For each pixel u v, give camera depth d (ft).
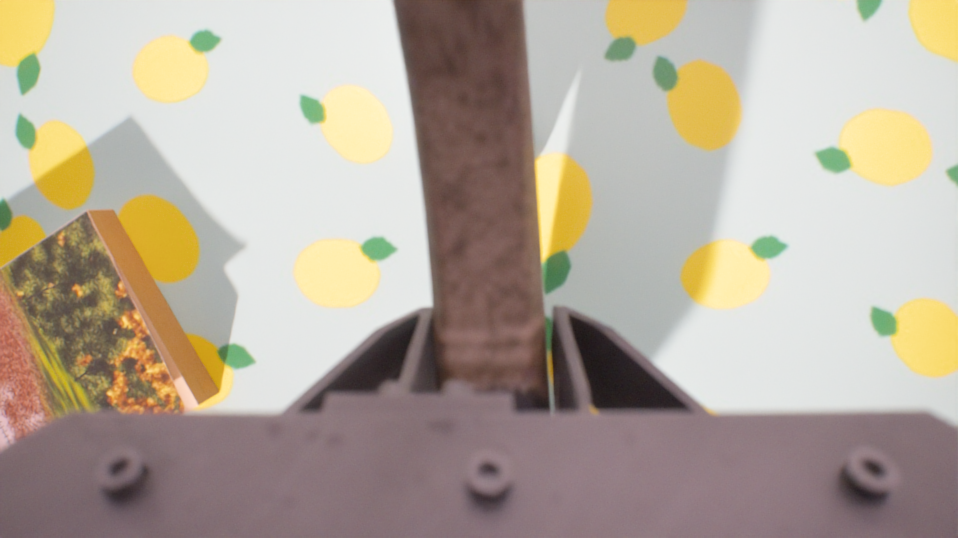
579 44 0.879
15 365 0.948
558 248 0.913
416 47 0.360
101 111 0.960
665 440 0.209
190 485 0.200
